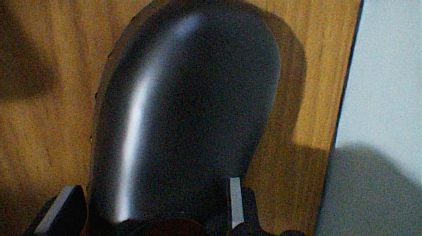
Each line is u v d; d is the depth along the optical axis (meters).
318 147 0.303
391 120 0.260
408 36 0.236
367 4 0.267
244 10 0.184
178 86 0.173
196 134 0.181
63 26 0.190
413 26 0.231
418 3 0.225
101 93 0.189
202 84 0.177
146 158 0.173
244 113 0.193
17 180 0.219
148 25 0.174
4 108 0.198
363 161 0.295
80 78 0.205
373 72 0.270
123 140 0.172
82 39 0.196
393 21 0.246
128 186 0.171
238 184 0.181
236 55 0.182
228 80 0.182
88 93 0.211
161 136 0.174
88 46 0.199
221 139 0.188
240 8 0.183
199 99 0.178
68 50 0.196
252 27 0.185
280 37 0.241
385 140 0.268
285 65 0.253
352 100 0.298
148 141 0.173
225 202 0.196
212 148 0.187
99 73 0.208
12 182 0.219
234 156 0.196
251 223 0.153
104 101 0.180
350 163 0.311
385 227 0.281
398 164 0.259
